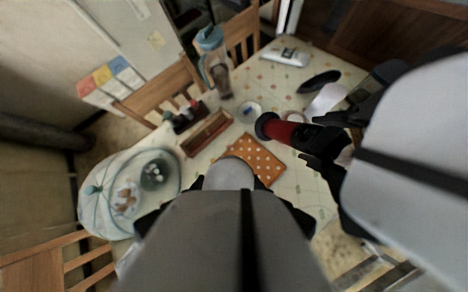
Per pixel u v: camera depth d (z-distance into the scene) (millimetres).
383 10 956
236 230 66
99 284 993
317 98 371
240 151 449
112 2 777
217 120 520
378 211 62
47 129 1202
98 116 1684
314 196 373
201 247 56
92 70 1340
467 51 59
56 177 1212
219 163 153
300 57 540
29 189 1016
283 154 432
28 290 332
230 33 577
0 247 761
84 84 1252
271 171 411
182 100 1537
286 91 519
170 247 56
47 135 1208
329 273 798
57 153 1358
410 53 985
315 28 1586
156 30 1002
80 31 1118
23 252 360
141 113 548
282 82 538
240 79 585
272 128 218
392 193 59
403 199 55
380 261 684
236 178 149
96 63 1322
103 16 793
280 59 562
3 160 1006
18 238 831
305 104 484
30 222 912
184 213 78
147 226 92
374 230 63
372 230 64
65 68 1214
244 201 87
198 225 69
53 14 983
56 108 1373
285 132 182
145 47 1034
